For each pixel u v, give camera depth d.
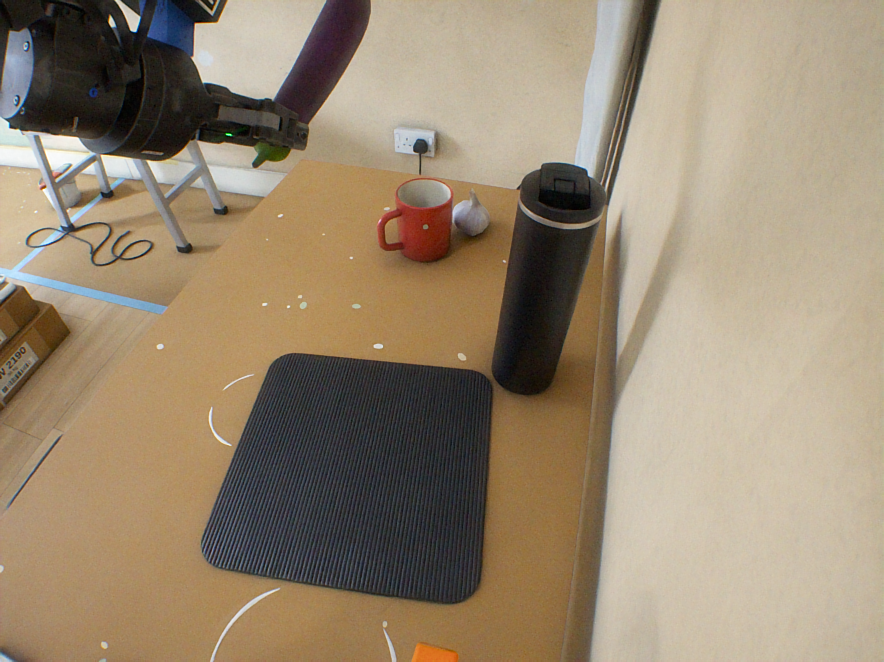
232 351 0.630
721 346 0.285
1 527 0.465
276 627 0.418
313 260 0.750
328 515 0.486
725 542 0.222
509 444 0.544
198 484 0.508
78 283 1.869
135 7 0.298
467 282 0.718
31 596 0.422
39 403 1.486
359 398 0.580
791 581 0.162
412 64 1.683
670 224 0.474
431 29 1.583
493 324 0.663
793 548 0.166
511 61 1.590
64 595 0.425
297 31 1.696
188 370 0.609
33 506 0.483
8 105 0.228
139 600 0.428
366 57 1.706
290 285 0.713
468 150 1.857
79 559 0.449
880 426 0.135
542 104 1.662
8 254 2.007
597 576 0.462
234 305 0.686
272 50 1.769
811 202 0.203
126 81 0.248
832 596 0.137
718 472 0.250
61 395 1.509
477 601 0.436
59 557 0.449
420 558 0.459
